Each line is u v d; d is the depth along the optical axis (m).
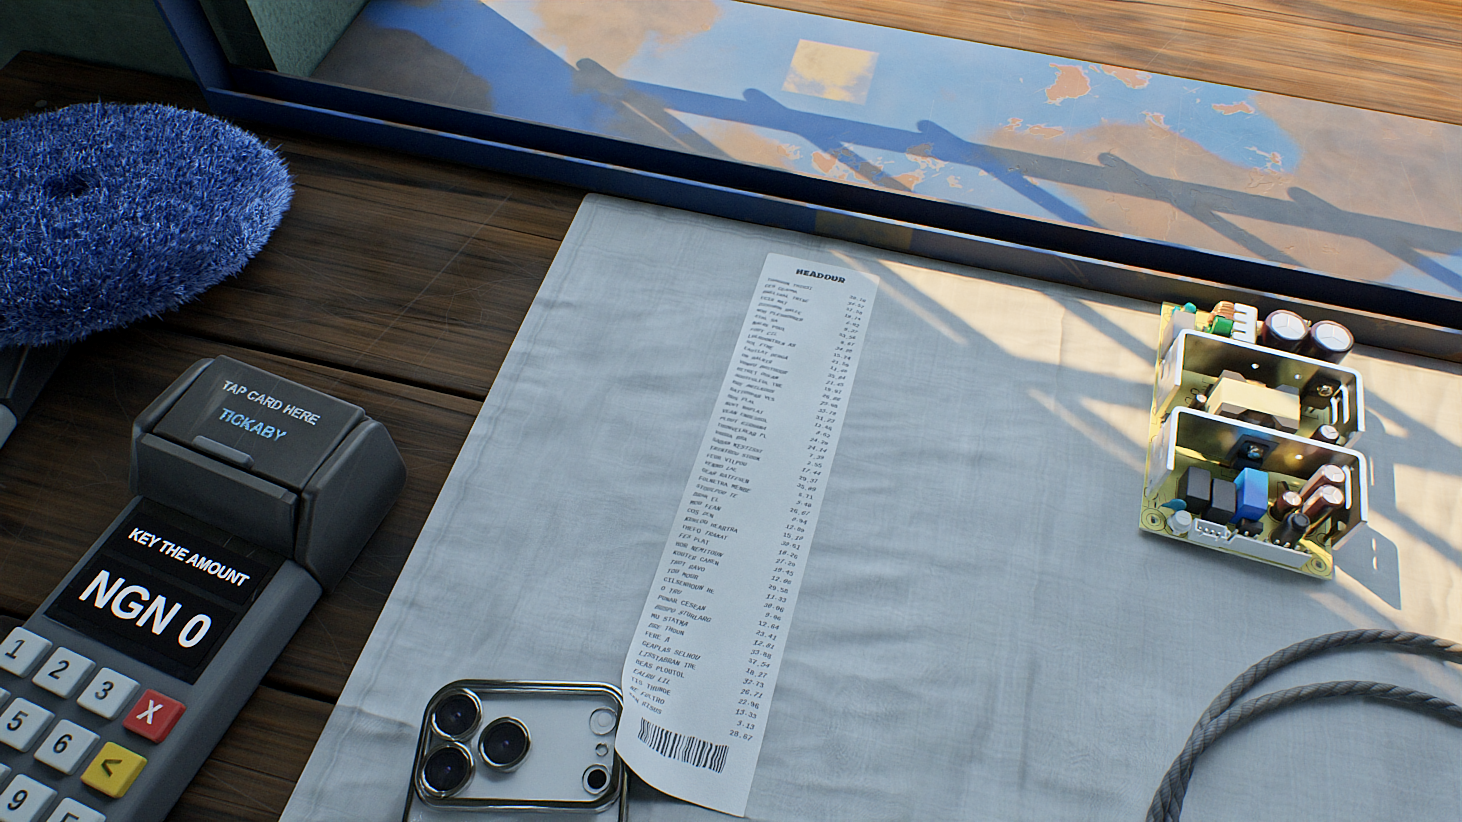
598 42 0.588
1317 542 0.408
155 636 0.348
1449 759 0.364
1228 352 0.433
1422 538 0.415
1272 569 0.405
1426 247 0.510
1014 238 0.502
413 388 0.448
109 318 0.416
